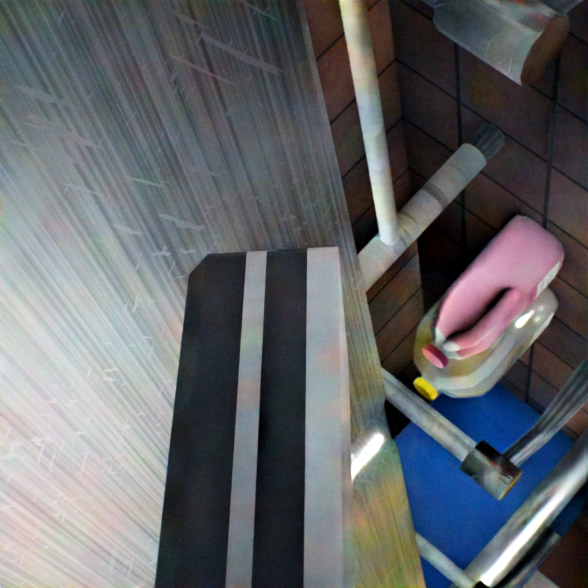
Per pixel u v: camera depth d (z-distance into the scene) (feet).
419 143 6.439
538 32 1.188
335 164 1.207
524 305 6.131
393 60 5.850
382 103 6.051
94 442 1.155
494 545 4.882
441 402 8.554
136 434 1.217
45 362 0.997
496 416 8.467
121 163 0.910
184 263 1.081
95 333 1.033
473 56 5.276
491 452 2.711
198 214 1.048
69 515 1.209
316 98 1.087
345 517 0.353
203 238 1.080
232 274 0.406
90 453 1.162
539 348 7.471
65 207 0.888
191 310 0.400
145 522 1.377
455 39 1.257
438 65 5.588
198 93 0.933
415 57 5.696
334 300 0.392
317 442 0.349
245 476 0.342
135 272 1.024
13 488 1.083
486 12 1.209
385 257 5.457
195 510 0.334
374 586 2.627
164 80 0.888
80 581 1.334
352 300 1.459
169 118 0.923
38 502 1.139
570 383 2.761
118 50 0.823
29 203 0.850
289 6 0.957
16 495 1.096
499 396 8.526
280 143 1.084
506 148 5.731
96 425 1.137
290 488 0.337
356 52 4.143
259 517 0.331
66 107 0.817
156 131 0.920
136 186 0.945
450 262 7.476
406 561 2.734
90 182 0.893
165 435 1.274
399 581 2.822
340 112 5.770
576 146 5.213
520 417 8.444
